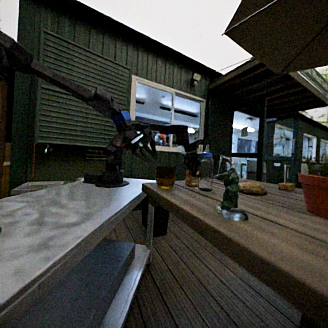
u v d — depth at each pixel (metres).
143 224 1.682
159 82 2.243
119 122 0.485
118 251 0.862
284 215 0.332
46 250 0.276
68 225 0.373
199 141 0.613
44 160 1.559
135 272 0.832
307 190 0.359
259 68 2.152
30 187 1.395
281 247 0.208
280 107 3.724
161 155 2.298
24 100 1.472
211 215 0.309
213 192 0.517
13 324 0.196
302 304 0.151
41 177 1.551
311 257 0.189
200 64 2.502
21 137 1.469
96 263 0.760
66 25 1.635
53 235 0.326
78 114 1.571
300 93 2.915
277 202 0.434
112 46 1.894
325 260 0.185
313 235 0.248
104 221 0.407
